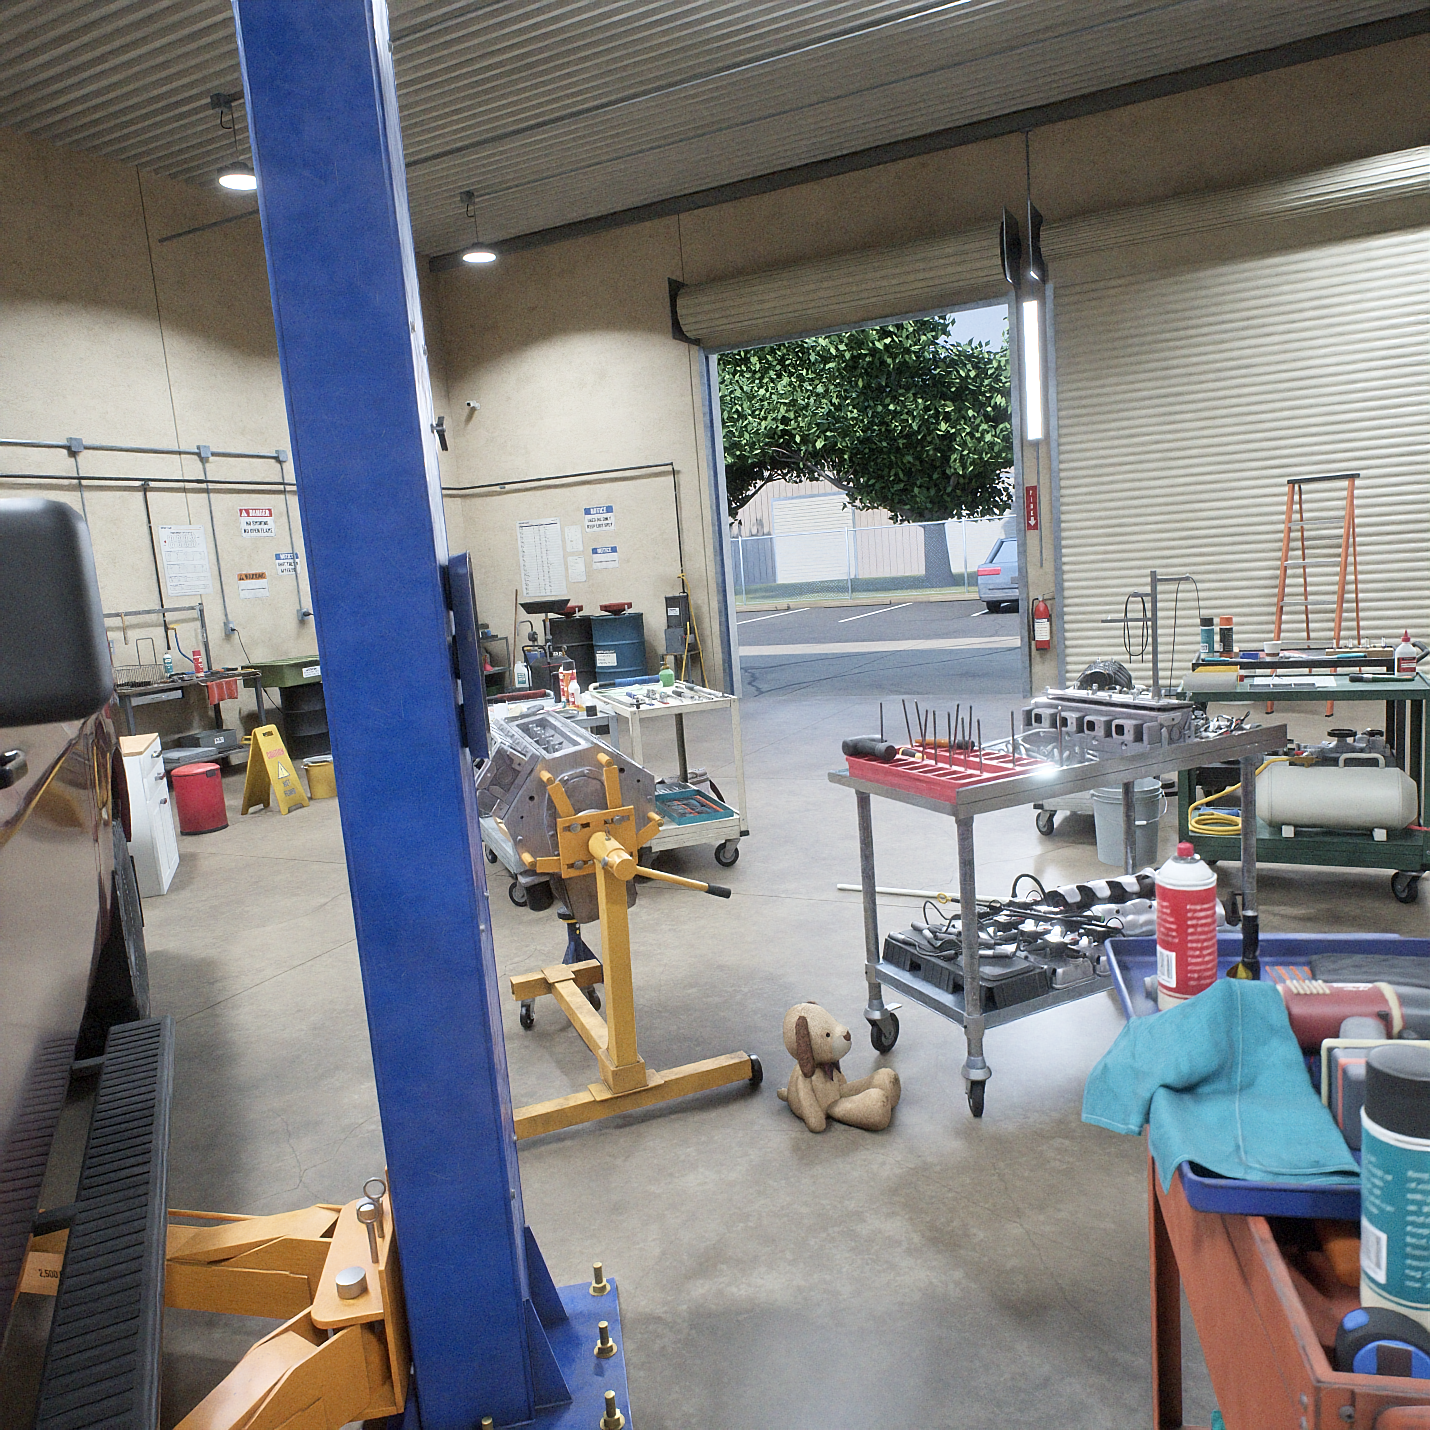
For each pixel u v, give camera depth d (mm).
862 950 4276
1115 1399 1991
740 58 8106
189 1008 4234
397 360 1742
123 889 4069
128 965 3409
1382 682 4388
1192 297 9178
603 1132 3066
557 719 3472
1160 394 9407
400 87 8178
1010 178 9706
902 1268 2394
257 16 1646
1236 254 8989
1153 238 8970
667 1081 3138
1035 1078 3174
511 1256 1975
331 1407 1875
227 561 10085
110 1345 1714
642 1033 3686
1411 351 8567
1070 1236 2457
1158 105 9105
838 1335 2207
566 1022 3824
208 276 9914
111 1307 1801
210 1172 3021
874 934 3317
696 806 5795
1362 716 8135
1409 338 8562
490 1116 1935
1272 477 9143
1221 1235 1082
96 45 7203
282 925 5182
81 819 2833
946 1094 3124
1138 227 8921
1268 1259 904
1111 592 9853
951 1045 3421
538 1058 3561
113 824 3826
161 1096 2558
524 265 12059
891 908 4735
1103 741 3247
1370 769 4339
